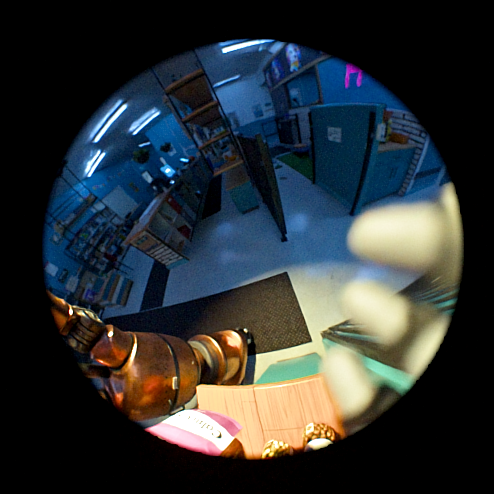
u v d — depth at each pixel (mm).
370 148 735
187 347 484
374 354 210
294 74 1586
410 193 1169
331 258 1214
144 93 1397
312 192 1936
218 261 1767
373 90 678
